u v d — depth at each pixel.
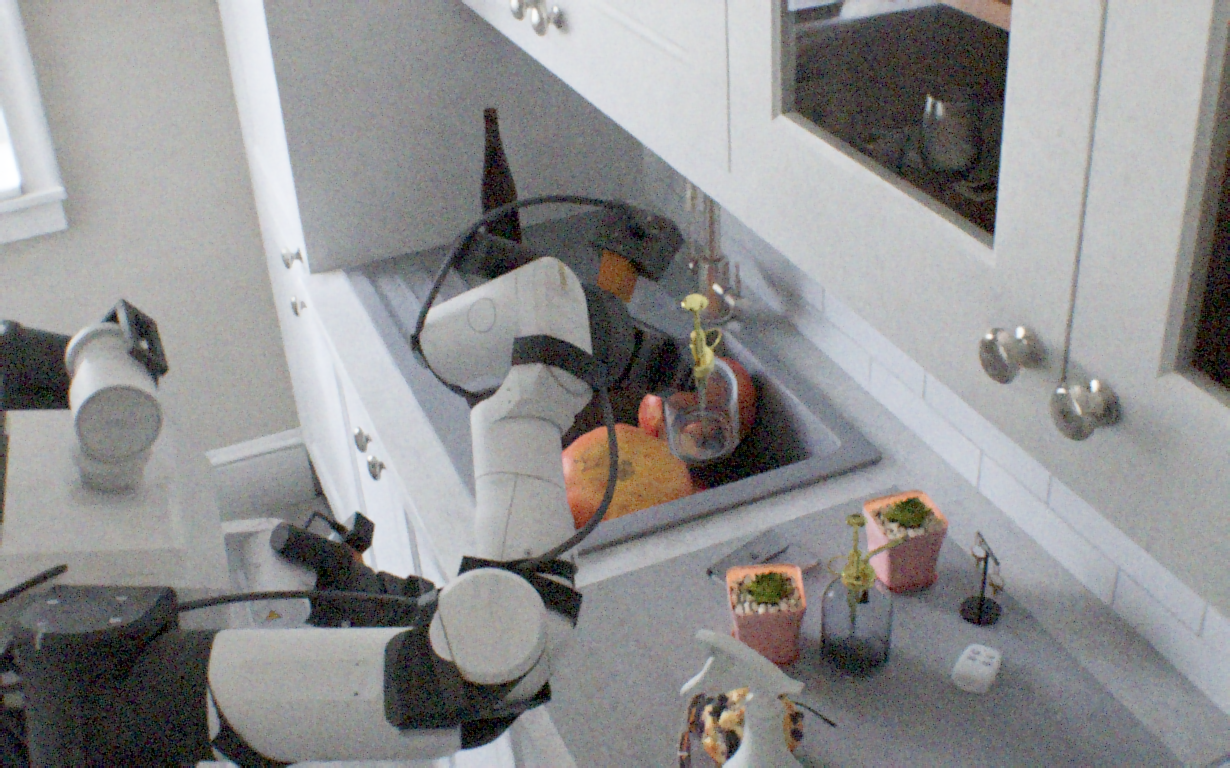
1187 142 0.755
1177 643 1.395
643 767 1.341
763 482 1.726
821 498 1.705
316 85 2.174
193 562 1.019
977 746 1.336
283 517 3.264
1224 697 1.342
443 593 0.896
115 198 2.809
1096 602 1.507
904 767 1.320
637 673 1.456
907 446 1.791
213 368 3.082
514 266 1.069
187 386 3.076
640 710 1.409
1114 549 1.462
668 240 1.137
